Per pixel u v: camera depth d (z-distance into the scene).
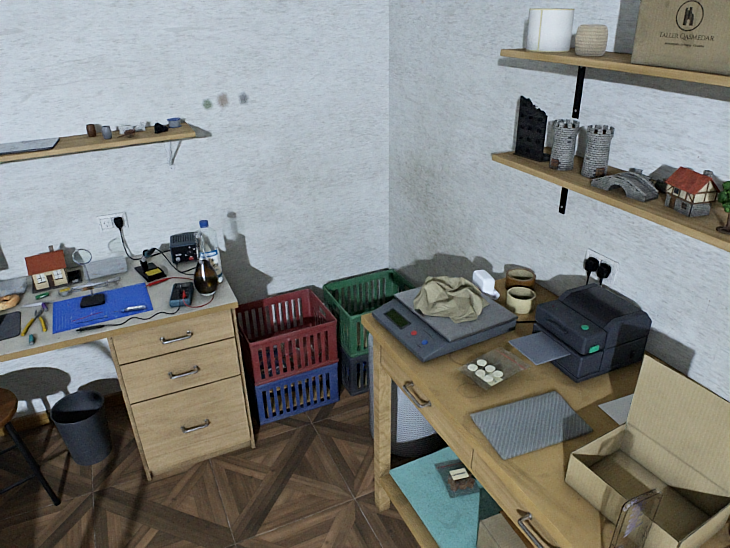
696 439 0.996
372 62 2.489
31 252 2.192
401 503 1.854
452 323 1.547
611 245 1.559
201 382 2.093
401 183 2.663
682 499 1.043
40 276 2.078
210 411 2.165
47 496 2.123
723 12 0.950
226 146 2.363
